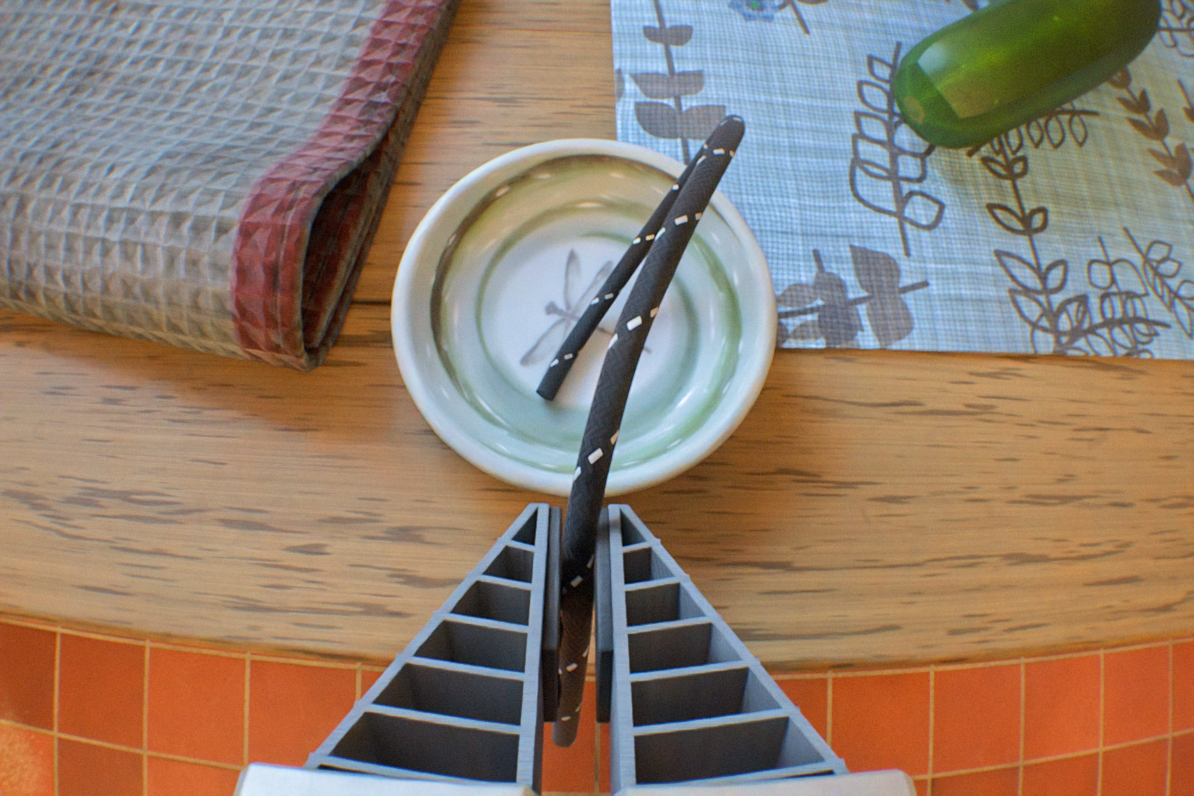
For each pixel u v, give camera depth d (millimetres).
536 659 106
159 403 231
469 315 233
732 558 228
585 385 229
